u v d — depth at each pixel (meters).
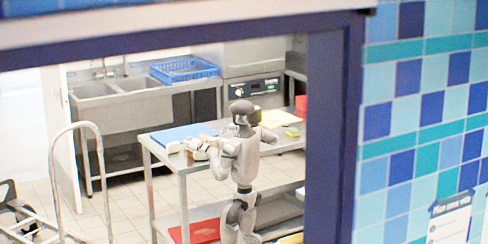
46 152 6.184
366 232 1.698
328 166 1.603
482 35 1.723
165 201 5.078
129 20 1.108
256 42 5.458
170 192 5.247
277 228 4.105
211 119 5.802
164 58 5.818
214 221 4.185
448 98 1.718
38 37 1.030
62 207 4.964
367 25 1.481
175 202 5.059
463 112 1.773
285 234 4.077
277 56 5.617
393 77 1.577
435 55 1.638
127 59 5.643
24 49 1.068
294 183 4.806
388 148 1.644
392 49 1.547
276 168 5.725
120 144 5.854
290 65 5.902
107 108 4.963
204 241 3.921
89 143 5.684
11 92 8.487
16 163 5.896
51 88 4.855
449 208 1.873
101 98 4.889
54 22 1.037
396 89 1.595
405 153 1.686
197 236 3.984
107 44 1.149
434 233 1.870
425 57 1.620
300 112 4.473
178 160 3.616
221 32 1.268
